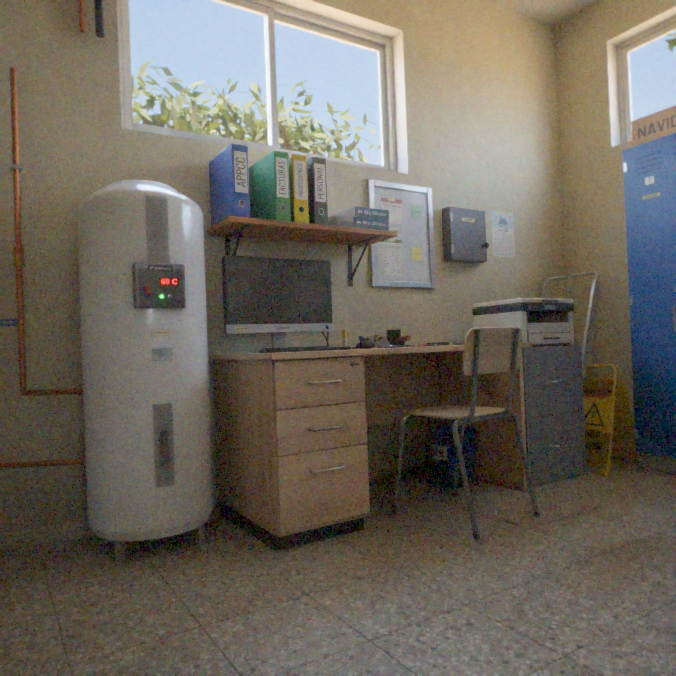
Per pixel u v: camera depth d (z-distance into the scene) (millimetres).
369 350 2268
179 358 2108
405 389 3166
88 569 1997
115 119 2466
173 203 2111
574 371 3072
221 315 2697
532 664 1308
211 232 2617
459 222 3429
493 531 2238
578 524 2278
